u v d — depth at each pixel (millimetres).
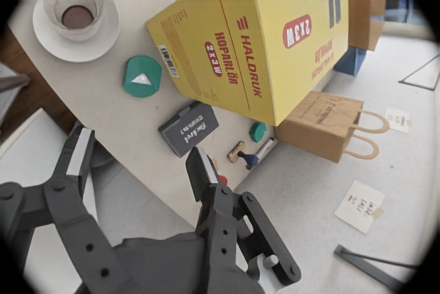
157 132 293
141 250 55
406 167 369
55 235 315
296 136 488
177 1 141
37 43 145
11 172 299
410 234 263
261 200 479
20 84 534
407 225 279
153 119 281
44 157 490
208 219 83
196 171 118
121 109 242
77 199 55
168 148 319
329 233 350
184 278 53
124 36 209
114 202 670
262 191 499
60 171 63
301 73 155
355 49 605
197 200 111
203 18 134
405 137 430
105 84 216
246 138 469
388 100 565
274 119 151
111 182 781
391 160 405
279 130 532
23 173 342
